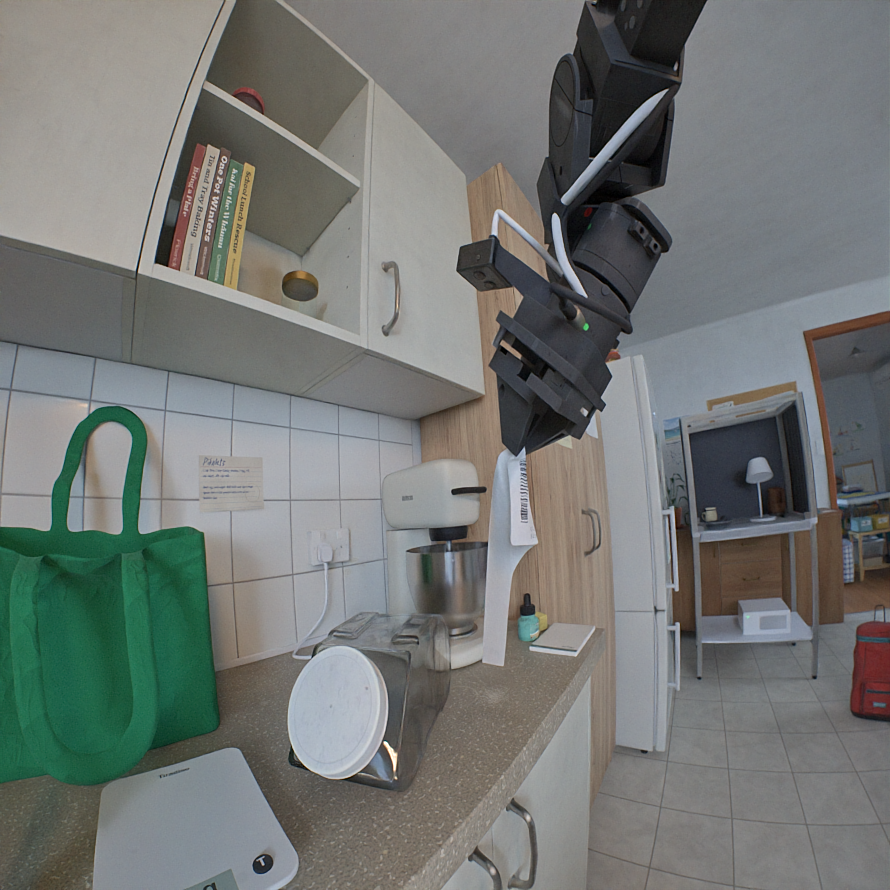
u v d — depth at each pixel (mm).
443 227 892
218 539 629
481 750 370
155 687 276
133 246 314
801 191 1217
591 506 1281
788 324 2289
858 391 3964
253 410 724
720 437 2326
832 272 1770
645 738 1370
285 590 736
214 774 280
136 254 318
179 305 401
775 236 1583
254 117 466
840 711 1041
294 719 298
